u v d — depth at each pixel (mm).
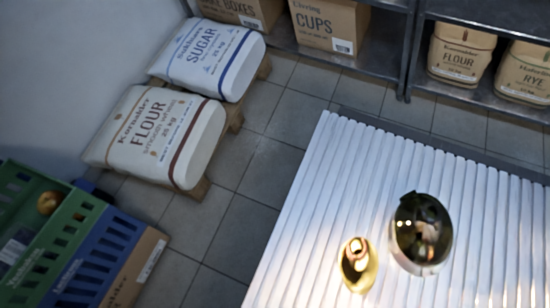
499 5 1391
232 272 1439
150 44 1854
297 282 770
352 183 900
